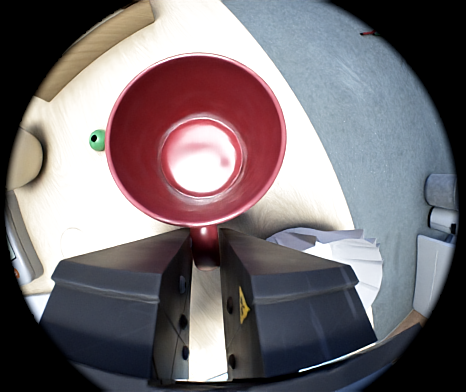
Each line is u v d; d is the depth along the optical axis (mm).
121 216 164
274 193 180
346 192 1009
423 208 1171
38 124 132
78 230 158
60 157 144
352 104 939
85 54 116
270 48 830
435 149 1122
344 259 180
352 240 145
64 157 145
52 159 143
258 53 157
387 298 1250
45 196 147
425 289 1164
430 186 1064
